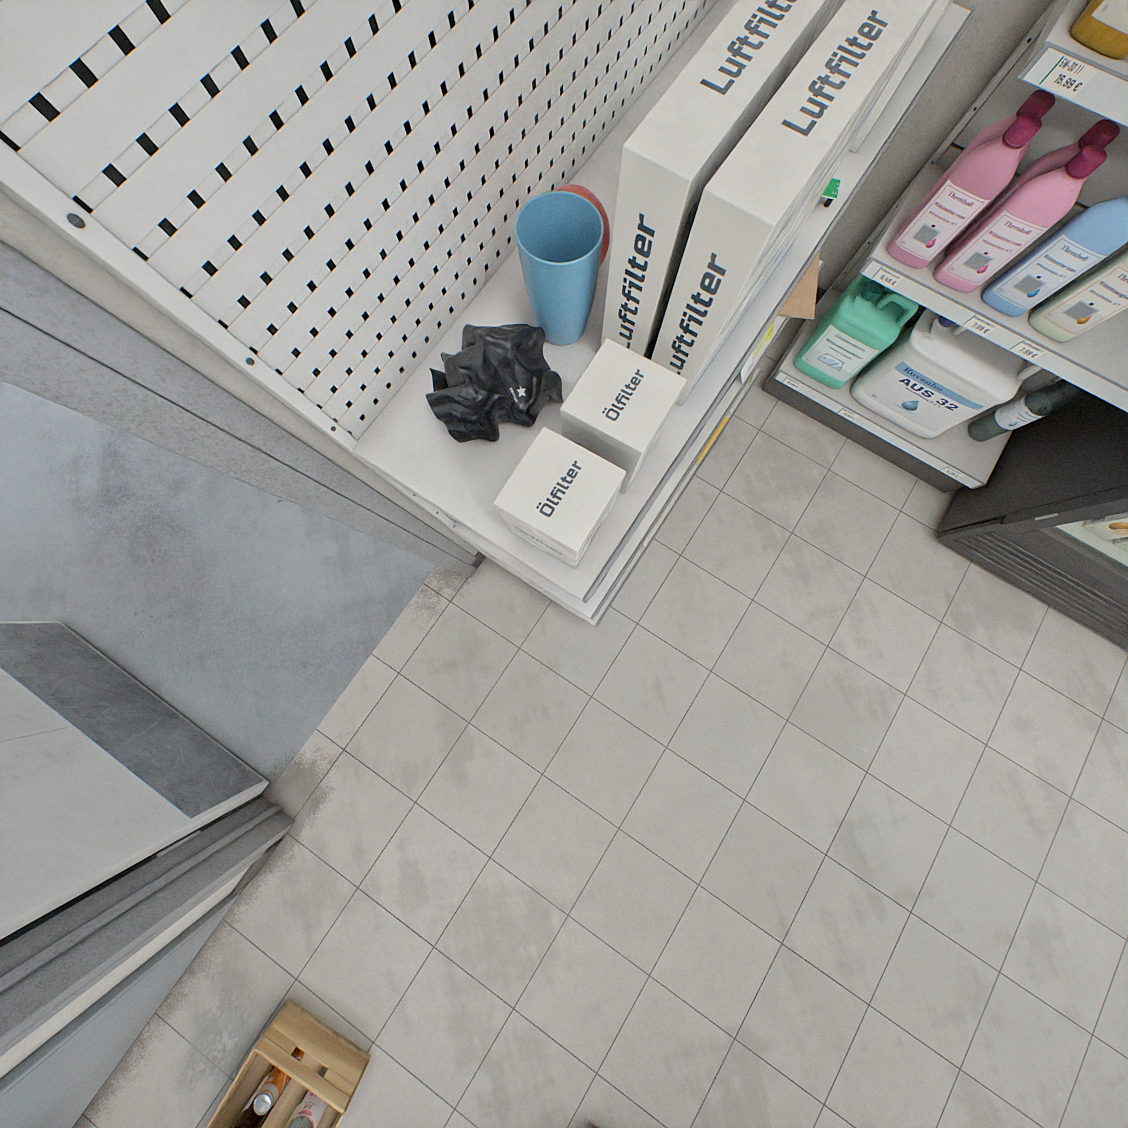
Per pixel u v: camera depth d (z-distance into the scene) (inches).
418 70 10.68
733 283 10.85
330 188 10.47
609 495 11.85
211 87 8.25
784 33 10.12
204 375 12.30
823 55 9.99
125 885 30.60
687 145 9.48
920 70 20.21
